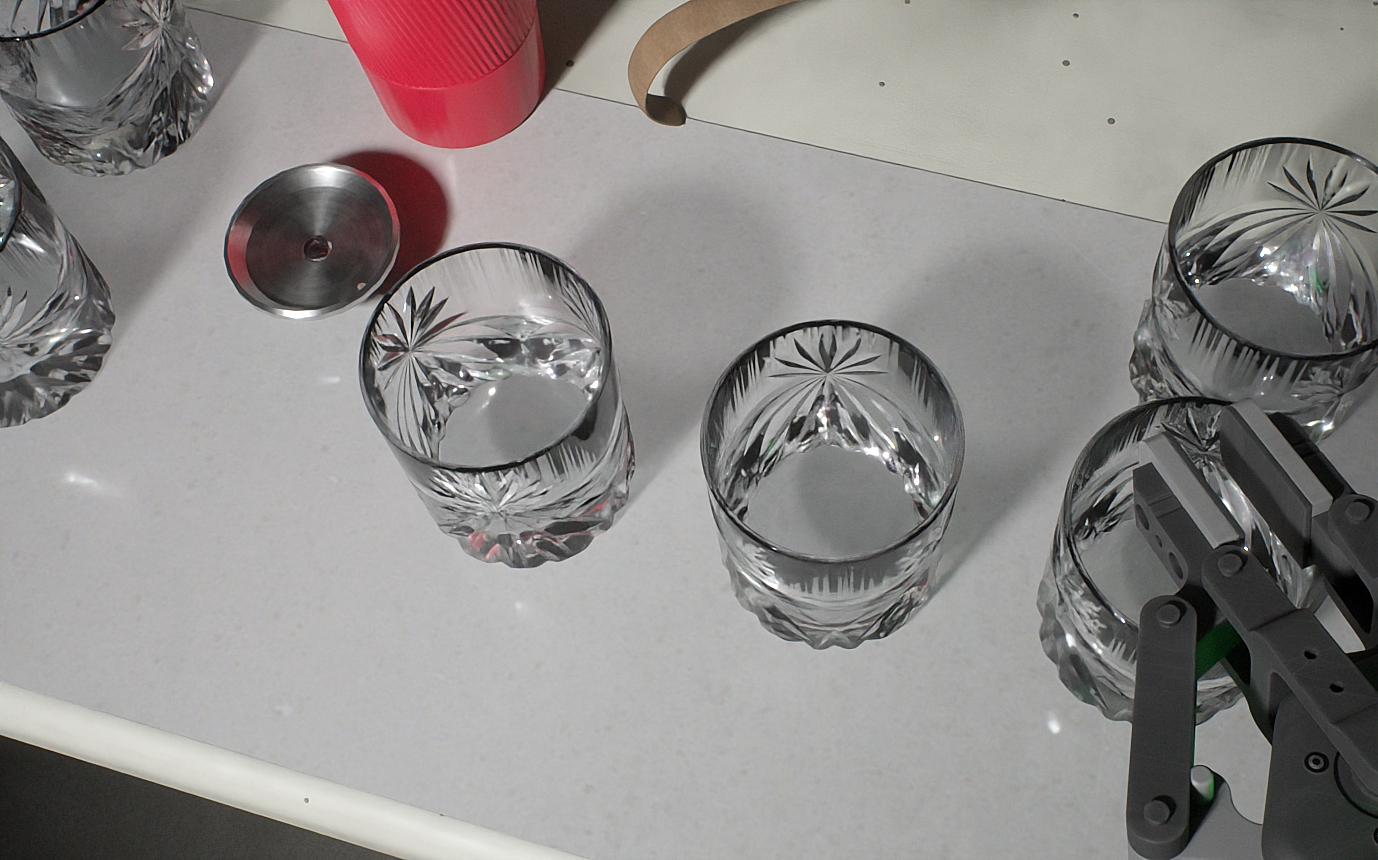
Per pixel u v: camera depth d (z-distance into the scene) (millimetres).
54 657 612
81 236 687
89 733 603
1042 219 665
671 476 628
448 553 620
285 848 1325
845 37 708
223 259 678
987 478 620
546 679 598
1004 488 618
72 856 1332
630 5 721
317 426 645
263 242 657
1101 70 694
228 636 612
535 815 578
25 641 615
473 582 615
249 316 667
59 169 701
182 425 648
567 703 594
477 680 599
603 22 718
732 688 593
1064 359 639
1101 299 648
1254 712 374
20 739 624
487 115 675
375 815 584
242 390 653
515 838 577
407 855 590
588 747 587
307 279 650
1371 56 689
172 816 1340
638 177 683
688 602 607
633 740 587
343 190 665
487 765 587
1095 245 658
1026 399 633
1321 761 336
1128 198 668
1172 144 677
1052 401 632
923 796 574
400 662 604
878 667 593
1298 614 354
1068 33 702
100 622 617
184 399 653
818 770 579
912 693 589
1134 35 700
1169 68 692
